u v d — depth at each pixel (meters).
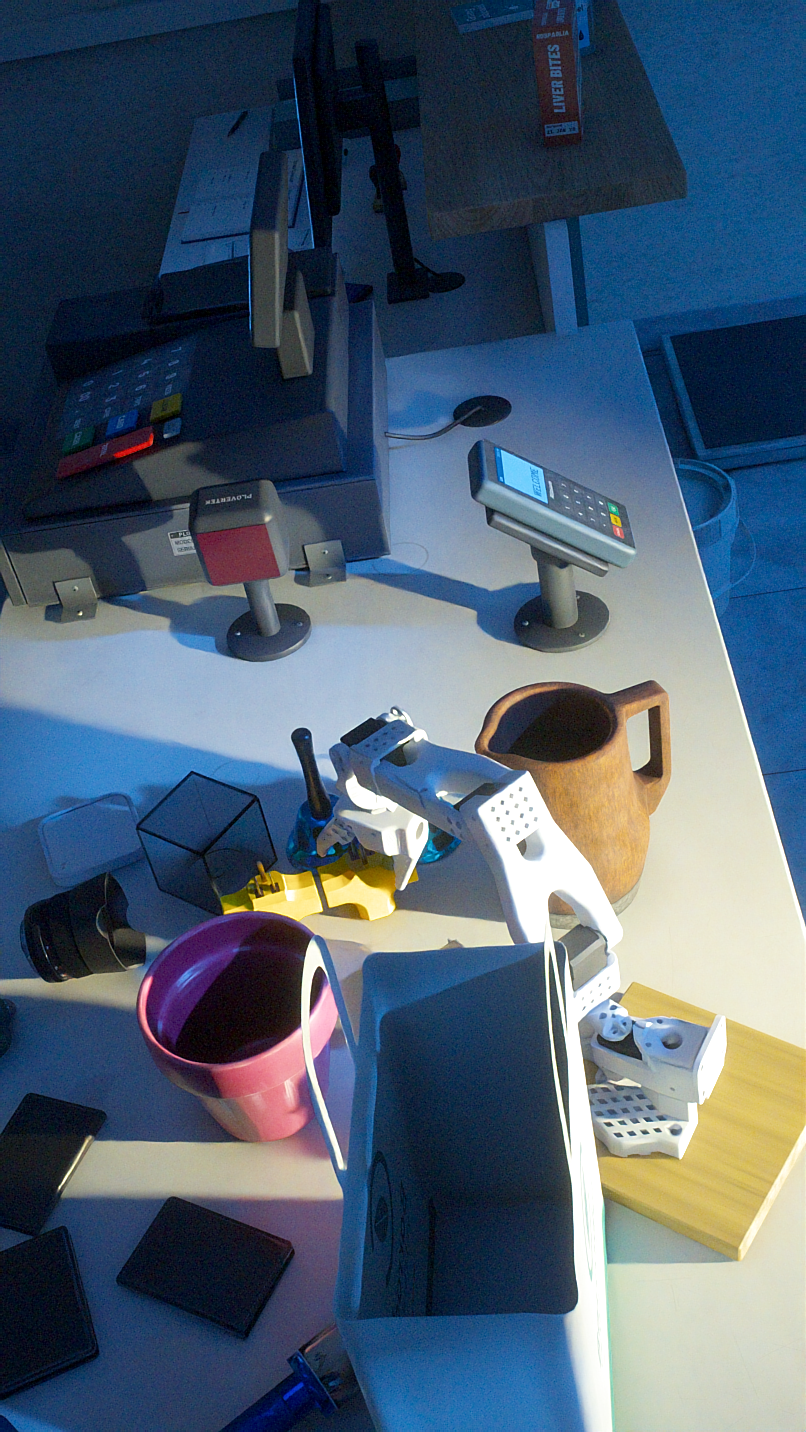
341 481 1.641
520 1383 0.779
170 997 1.155
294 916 1.281
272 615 1.611
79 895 1.277
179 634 1.665
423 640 1.586
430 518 1.753
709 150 3.523
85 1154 1.178
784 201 3.600
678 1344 0.991
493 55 2.340
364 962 0.917
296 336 1.635
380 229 2.820
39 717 1.597
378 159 2.464
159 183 3.555
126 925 1.336
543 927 1.043
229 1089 1.072
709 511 2.895
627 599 1.581
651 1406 0.964
